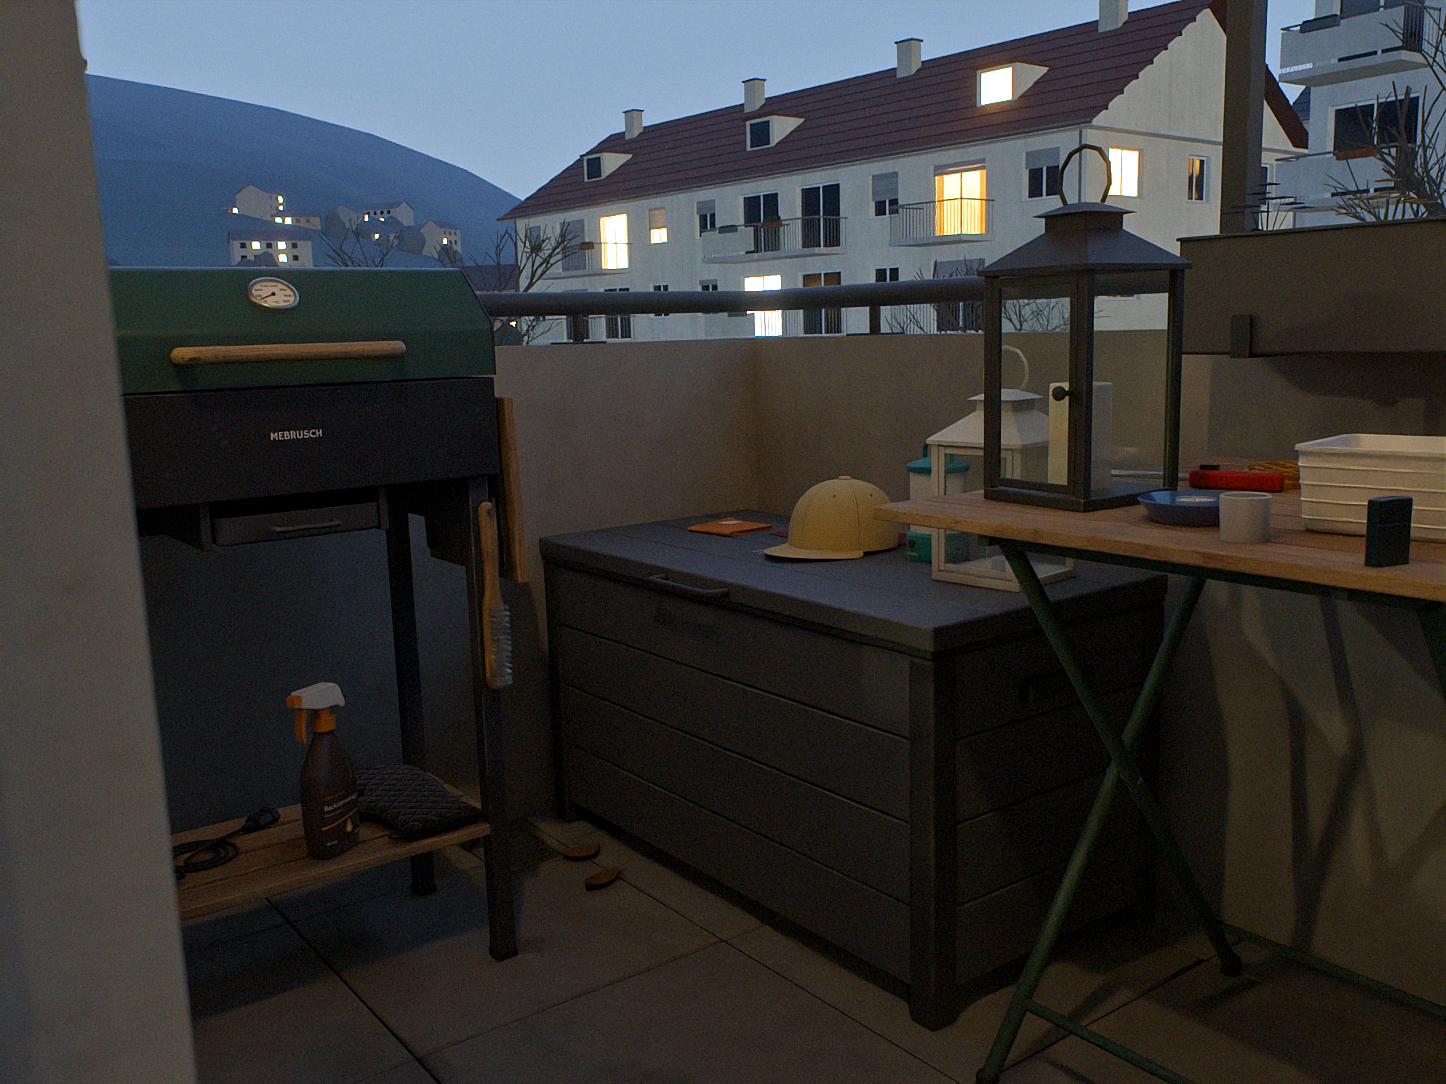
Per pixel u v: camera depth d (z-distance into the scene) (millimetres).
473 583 1810
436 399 1717
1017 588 1762
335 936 2002
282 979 1872
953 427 1821
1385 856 1721
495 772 1862
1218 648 1885
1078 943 1908
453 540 2013
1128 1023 1688
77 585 317
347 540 2192
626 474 2517
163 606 2024
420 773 2015
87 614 319
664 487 2575
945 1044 1652
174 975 342
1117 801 1873
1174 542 1148
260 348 1519
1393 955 1730
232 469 1568
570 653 2350
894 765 1679
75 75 303
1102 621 1799
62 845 322
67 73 302
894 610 1677
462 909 2083
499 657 1812
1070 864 1601
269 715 2147
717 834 2035
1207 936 1777
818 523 2069
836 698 1756
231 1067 1648
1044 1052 1627
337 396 1636
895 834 1694
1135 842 1913
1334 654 1743
